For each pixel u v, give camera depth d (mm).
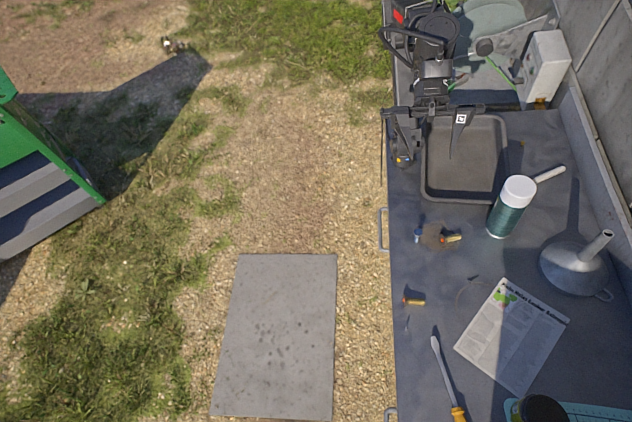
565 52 1227
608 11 1058
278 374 1727
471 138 1190
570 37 1230
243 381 1732
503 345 893
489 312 931
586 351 872
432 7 688
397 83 1011
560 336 891
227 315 1890
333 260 1964
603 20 1076
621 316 900
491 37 1445
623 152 981
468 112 673
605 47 1060
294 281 1933
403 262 1020
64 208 2258
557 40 1257
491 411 835
